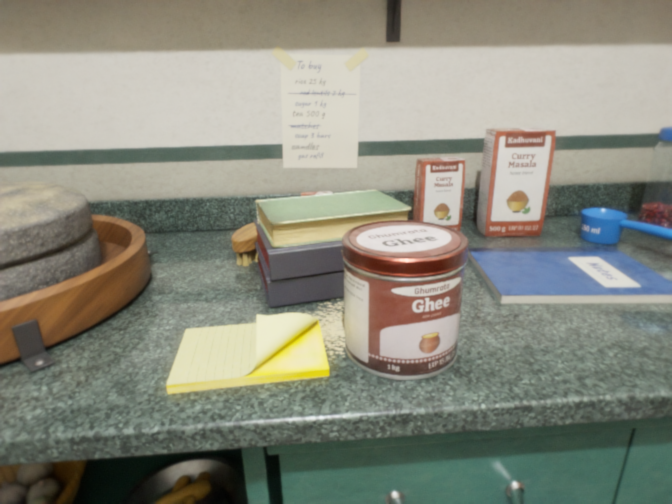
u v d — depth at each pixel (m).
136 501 0.714
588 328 0.492
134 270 0.578
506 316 0.522
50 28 0.749
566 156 0.897
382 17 0.782
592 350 0.451
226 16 0.763
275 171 0.863
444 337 0.405
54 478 0.763
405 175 0.885
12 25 0.743
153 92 0.796
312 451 0.396
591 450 0.438
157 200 0.851
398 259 0.367
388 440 0.398
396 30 0.786
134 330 0.508
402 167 0.879
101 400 0.392
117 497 0.739
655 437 0.438
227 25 0.767
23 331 0.443
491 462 0.433
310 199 0.633
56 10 0.740
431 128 0.857
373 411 0.371
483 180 0.807
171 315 0.541
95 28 0.754
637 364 0.426
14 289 0.487
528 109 0.858
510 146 0.749
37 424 0.364
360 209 0.573
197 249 0.773
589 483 0.454
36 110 0.792
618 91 0.859
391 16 0.778
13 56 0.759
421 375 0.409
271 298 0.548
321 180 0.876
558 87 0.848
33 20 0.743
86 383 0.415
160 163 0.841
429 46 0.804
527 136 0.743
